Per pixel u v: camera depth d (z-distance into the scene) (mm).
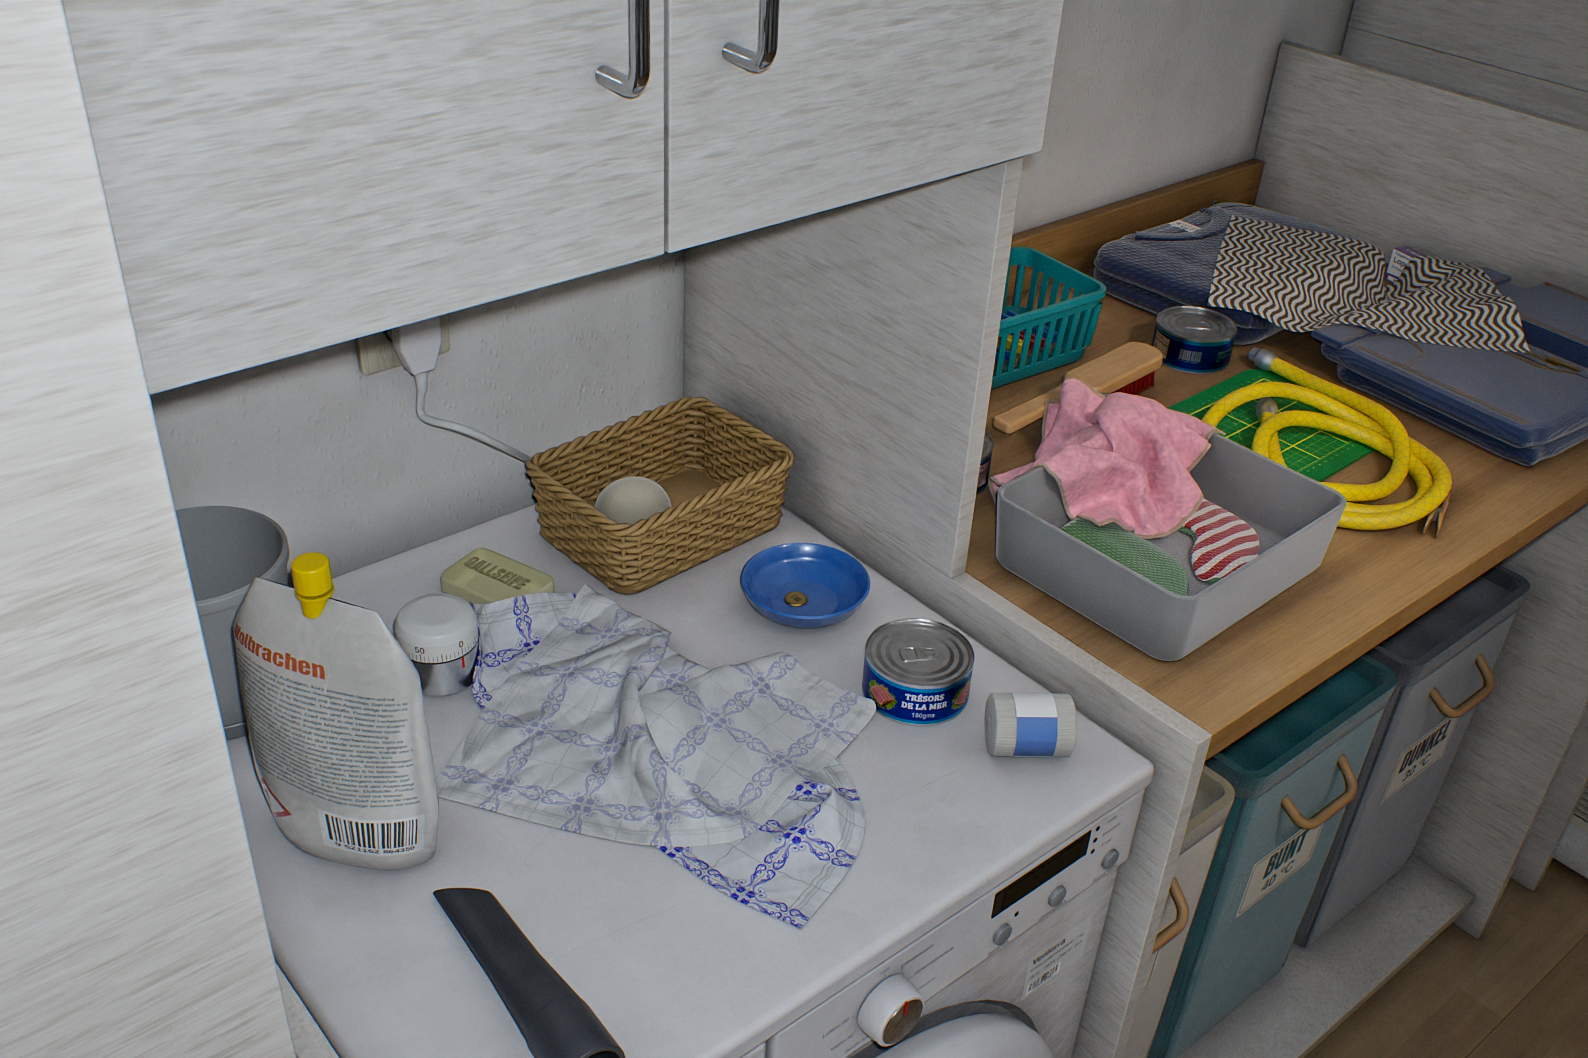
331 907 958
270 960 628
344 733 916
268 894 964
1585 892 2172
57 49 412
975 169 1061
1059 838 1056
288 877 977
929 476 1215
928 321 1154
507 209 766
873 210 1160
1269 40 1852
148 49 616
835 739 1112
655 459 1390
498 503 1381
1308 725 1774
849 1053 1004
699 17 788
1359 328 1577
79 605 494
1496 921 2117
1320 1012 1885
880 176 934
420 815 955
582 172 786
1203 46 1768
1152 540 1294
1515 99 1815
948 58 925
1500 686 1927
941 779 1084
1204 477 1344
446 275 760
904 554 1276
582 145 778
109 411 470
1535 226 1696
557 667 1162
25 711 500
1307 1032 1858
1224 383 1552
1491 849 2020
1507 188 1707
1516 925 2113
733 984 922
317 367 1190
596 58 759
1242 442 1449
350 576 1259
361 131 694
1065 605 1214
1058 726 1080
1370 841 1907
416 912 958
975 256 1090
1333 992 1912
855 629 1230
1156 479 1322
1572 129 1630
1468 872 2062
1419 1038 1941
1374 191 1835
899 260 1156
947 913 993
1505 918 2123
